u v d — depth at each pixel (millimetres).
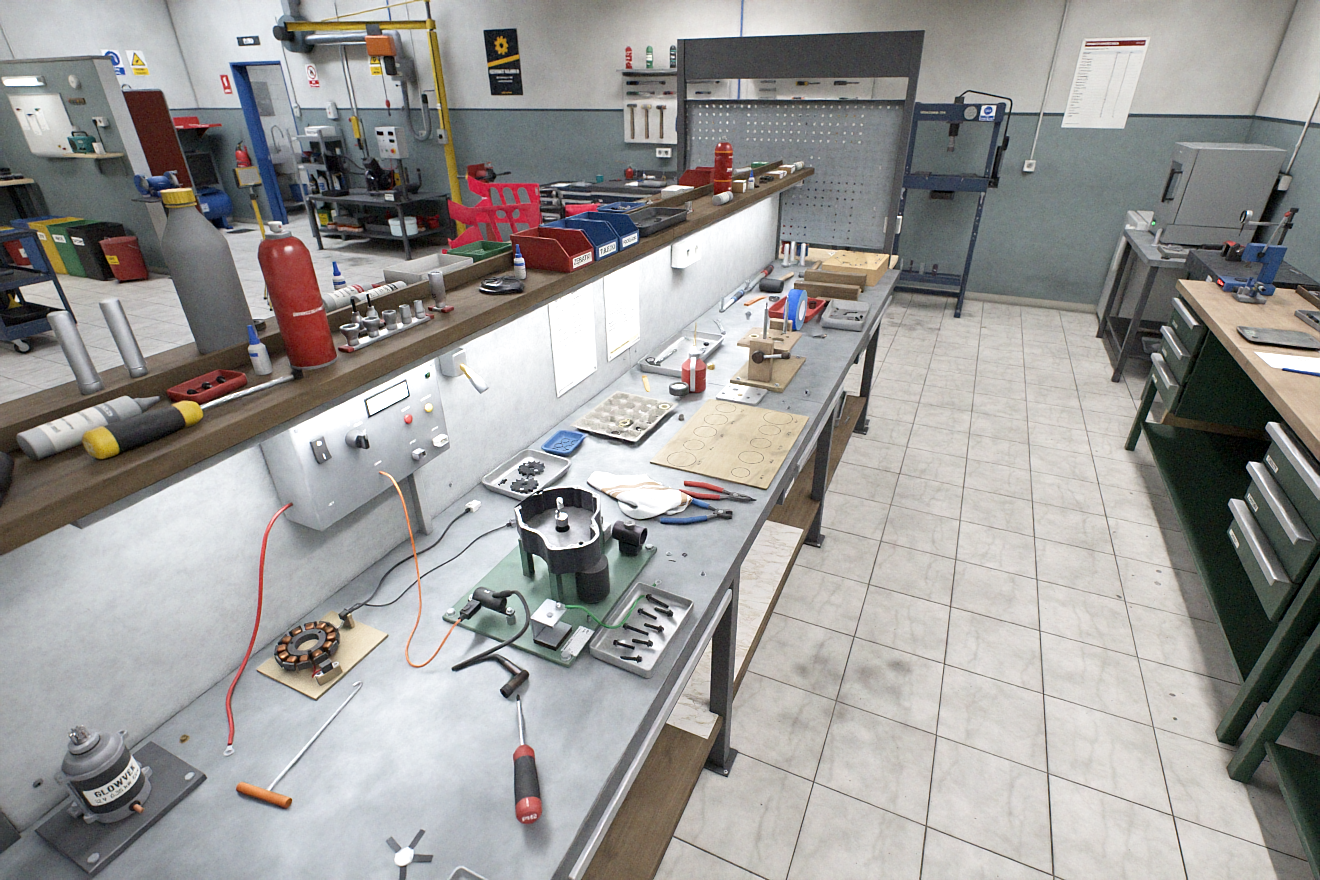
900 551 2706
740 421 1781
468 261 1412
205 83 8621
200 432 772
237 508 988
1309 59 3862
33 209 7429
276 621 1090
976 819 1715
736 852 1647
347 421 1028
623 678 1018
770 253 3349
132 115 6602
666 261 2219
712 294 2689
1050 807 1743
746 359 2198
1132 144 4884
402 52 7035
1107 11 4618
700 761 1632
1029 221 5383
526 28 6459
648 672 1008
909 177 5251
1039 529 2831
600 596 1140
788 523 2516
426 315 1142
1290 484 1797
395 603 1170
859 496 3070
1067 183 5160
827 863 1622
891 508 2981
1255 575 1877
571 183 6559
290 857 782
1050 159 5139
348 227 7626
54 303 5980
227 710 961
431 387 1183
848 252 3246
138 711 911
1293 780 1611
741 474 1538
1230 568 2321
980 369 4422
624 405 1868
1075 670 2149
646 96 6222
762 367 1970
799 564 2638
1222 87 4538
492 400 1503
